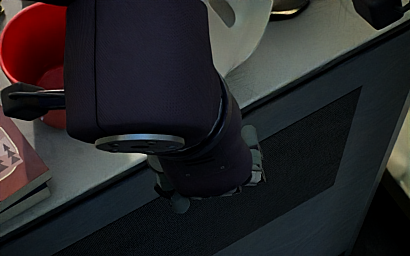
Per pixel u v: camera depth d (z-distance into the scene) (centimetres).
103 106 40.0
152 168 62.3
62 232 86.6
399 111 114.1
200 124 41.5
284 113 93.4
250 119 89.7
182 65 40.7
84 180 82.8
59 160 83.9
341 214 139.0
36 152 84.3
